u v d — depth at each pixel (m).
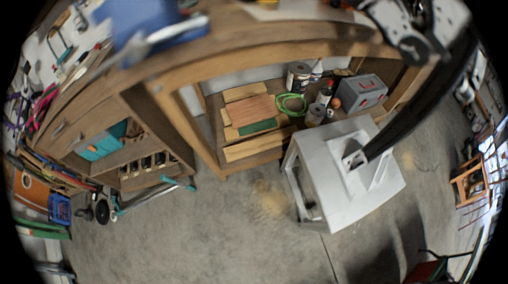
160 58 0.201
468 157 0.758
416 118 0.238
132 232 0.806
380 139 0.377
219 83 1.078
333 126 0.619
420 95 0.209
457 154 0.932
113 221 0.780
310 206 0.906
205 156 0.639
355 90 0.829
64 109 0.240
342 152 0.552
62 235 0.496
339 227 0.434
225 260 0.763
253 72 1.090
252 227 0.862
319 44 0.326
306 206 0.908
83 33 0.310
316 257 0.748
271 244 0.808
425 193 0.822
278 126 0.926
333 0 0.290
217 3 0.327
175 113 0.382
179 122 0.416
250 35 0.224
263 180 0.999
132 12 0.095
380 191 0.476
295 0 0.325
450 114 1.301
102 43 0.375
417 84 0.721
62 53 0.274
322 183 0.511
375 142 0.410
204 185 0.990
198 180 1.006
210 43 0.215
